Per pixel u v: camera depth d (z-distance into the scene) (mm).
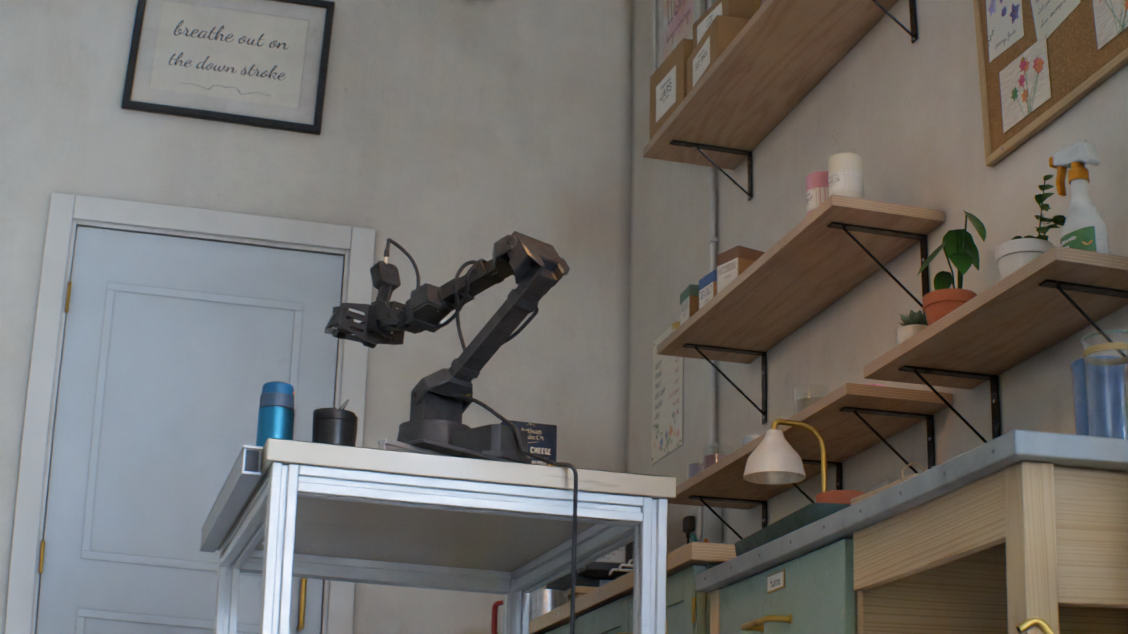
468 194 5179
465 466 2572
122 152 4913
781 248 3385
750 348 4035
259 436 3013
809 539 2394
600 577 4421
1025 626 1687
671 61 4239
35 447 4585
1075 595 1866
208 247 4909
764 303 3714
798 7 3561
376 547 3159
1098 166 2691
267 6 5161
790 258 3437
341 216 5046
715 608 2785
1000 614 2334
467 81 5287
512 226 5188
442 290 2897
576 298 5178
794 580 2474
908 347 2825
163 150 4950
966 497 2003
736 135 4208
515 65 5349
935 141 3292
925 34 3378
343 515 2872
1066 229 2493
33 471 4564
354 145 5122
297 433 4826
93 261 4800
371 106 5174
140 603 4563
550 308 5146
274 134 5061
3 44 4902
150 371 4757
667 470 4688
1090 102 2731
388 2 5291
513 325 2801
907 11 3471
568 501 2625
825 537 2346
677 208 4853
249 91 5067
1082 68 2742
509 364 5059
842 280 3556
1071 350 2720
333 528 2990
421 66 5259
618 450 5075
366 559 3292
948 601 2317
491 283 2867
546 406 5053
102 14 5017
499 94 5304
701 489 3842
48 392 4639
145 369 4755
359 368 4913
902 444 3298
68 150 4868
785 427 3315
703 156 4339
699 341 3992
